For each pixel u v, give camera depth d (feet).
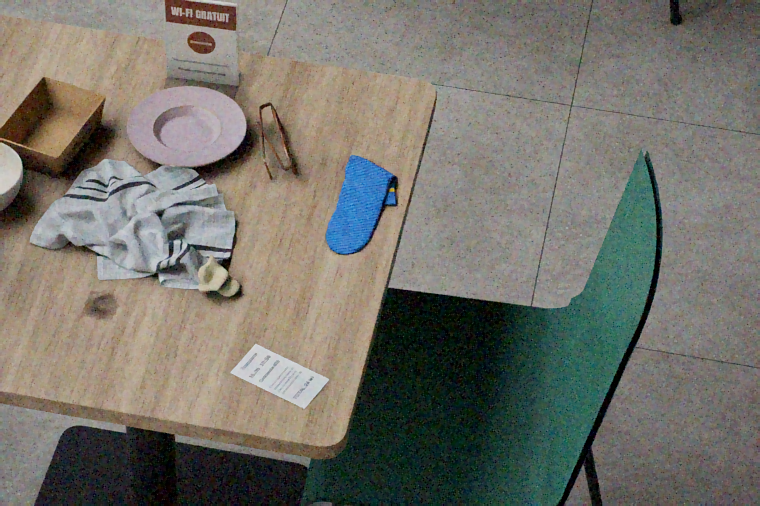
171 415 9.103
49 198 9.969
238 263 9.725
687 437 12.317
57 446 12.047
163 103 10.342
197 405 9.146
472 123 14.077
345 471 10.139
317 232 9.877
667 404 12.482
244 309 9.534
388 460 10.206
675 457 12.213
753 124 14.165
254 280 9.657
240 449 12.145
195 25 10.310
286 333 9.445
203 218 9.863
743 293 13.111
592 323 10.549
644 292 9.585
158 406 9.135
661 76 14.462
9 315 9.461
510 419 10.426
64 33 10.774
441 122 14.073
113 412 9.119
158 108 10.319
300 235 9.860
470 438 10.331
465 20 14.793
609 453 12.217
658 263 9.598
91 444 12.064
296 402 9.172
